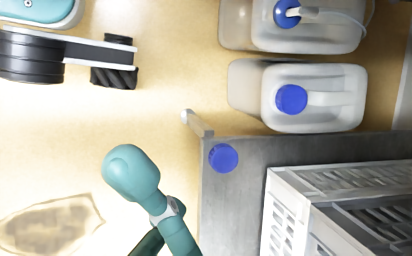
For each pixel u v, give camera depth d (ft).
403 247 1.466
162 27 2.627
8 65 1.428
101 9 2.486
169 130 2.852
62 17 1.271
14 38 1.402
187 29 2.678
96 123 2.686
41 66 1.466
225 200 2.313
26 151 2.606
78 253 2.927
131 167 0.531
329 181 2.147
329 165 2.406
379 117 3.365
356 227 1.618
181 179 2.995
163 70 2.712
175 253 0.602
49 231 2.813
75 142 2.682
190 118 2.590
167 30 2.642
